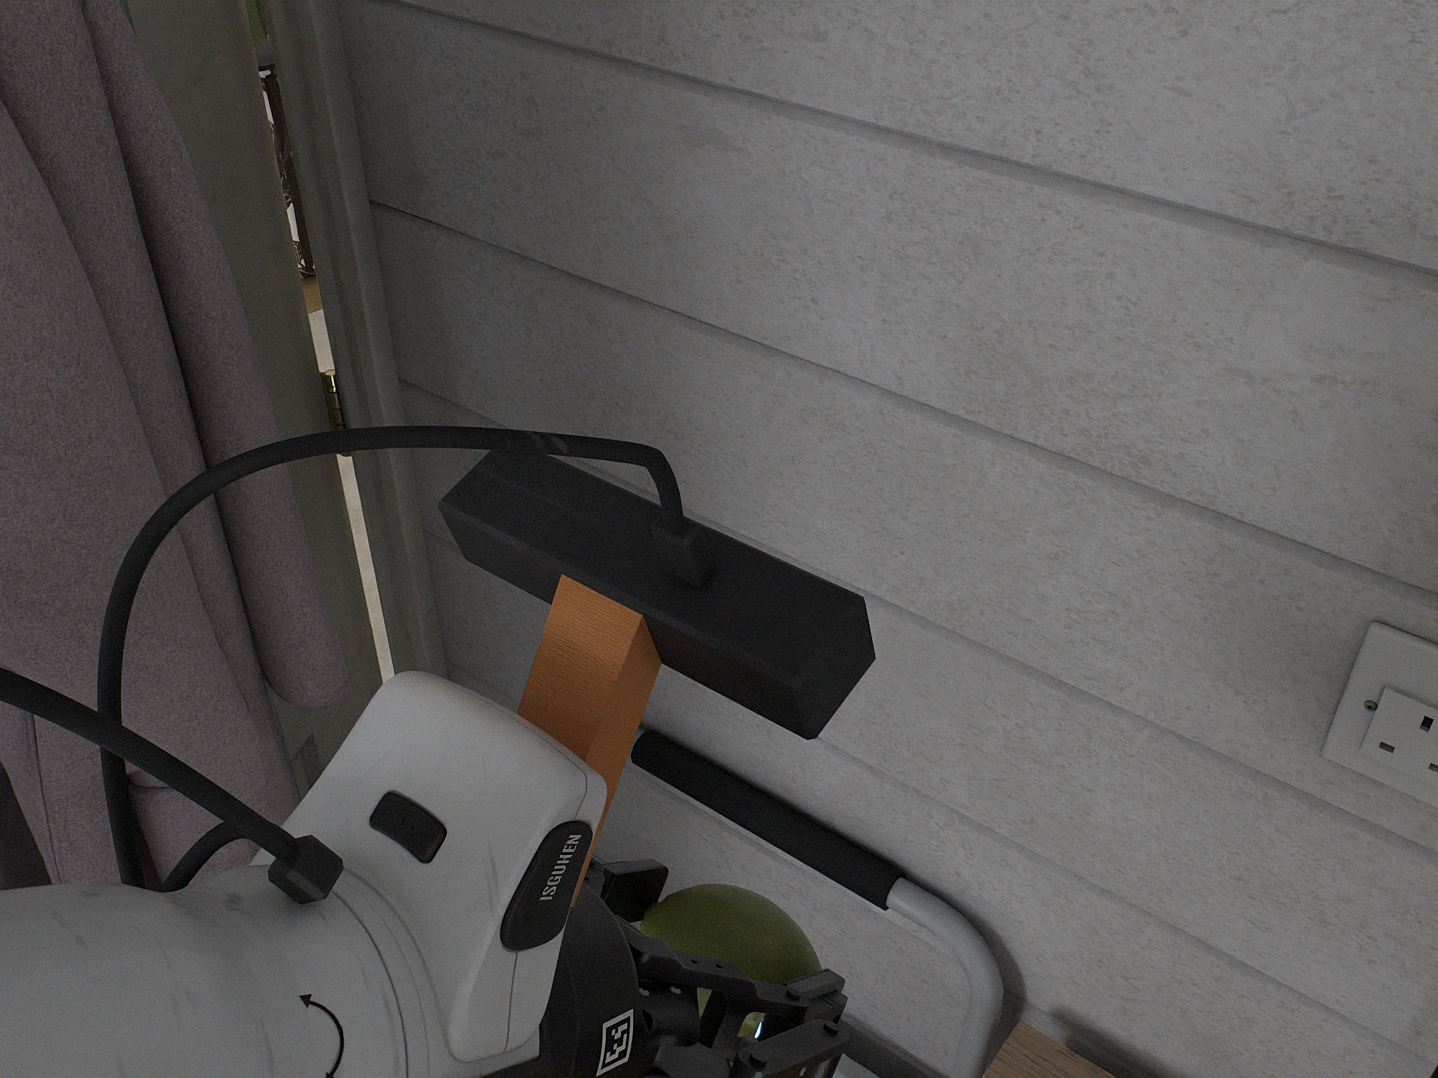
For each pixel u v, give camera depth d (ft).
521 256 2.826
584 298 2.747
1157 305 1.981
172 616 2.302
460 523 1.229
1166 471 2.108
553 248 2.731
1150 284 1.972
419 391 3.293
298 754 3.710
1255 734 2.246
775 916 1.586
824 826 3.123
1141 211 1.928
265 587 2.598
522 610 3.476
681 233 2.495
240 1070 0.824
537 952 1.043
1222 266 1.892
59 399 2.000
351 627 3.843
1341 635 2.058
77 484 2.068
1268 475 2.004
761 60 2.200
